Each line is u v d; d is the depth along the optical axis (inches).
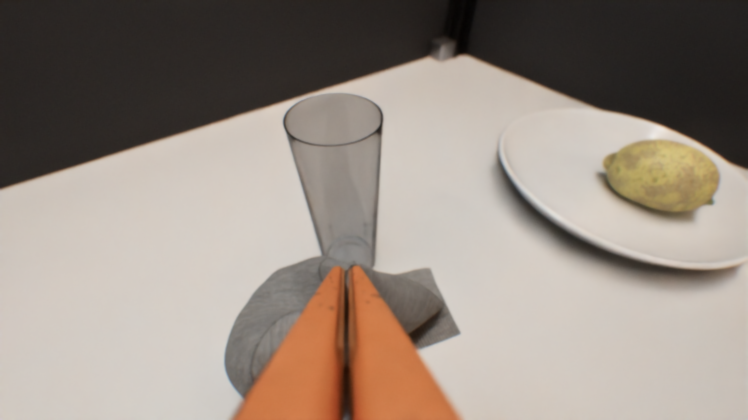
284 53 17.91
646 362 8.93
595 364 8.87
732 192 12.31
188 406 8.04
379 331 3.11
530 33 20.88
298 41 17.99
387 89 21.20
